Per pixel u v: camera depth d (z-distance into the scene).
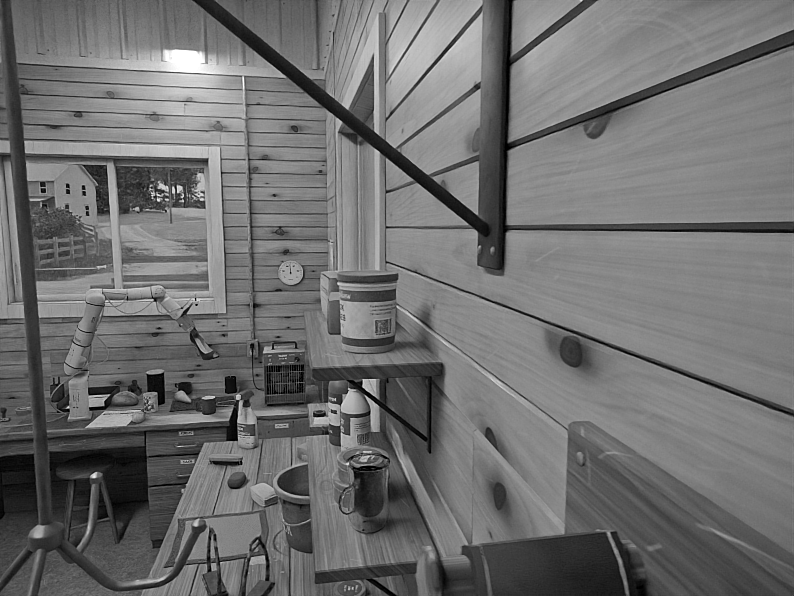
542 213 0.525
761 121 0.282
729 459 0.307
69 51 3.452
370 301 0.921
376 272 0.974
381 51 1.362
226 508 1.901
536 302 0.542
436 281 0.941
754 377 0.289
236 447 2.421
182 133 3.615
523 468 0.583
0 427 3.099
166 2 3.510
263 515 1.851
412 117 1.080
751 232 0.302
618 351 0.415
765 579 0.256
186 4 3.530
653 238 0.365
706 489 0.325
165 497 3.220
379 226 1.412
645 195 0.373
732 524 0.287
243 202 3.726
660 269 0.359
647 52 0.370
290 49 3.658
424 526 1.014
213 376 3.829
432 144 0.931
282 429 3.316
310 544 1.629
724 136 0.305
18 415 3.312
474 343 0.733
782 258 0.271
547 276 0.518
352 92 1.942
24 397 3.647
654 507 0.332
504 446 0.635
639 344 0.382
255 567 1.575
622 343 0.402
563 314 0.488
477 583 0.320
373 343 0.932
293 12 3.638
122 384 3.737
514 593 0.320
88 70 3.485
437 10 0.884
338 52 2.674
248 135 3.682
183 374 3.794
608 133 0.415
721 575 0.282
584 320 0.453
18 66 3.422
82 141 3.529
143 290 3.204
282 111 3.700
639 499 0.346
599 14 0.425
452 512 0.856
